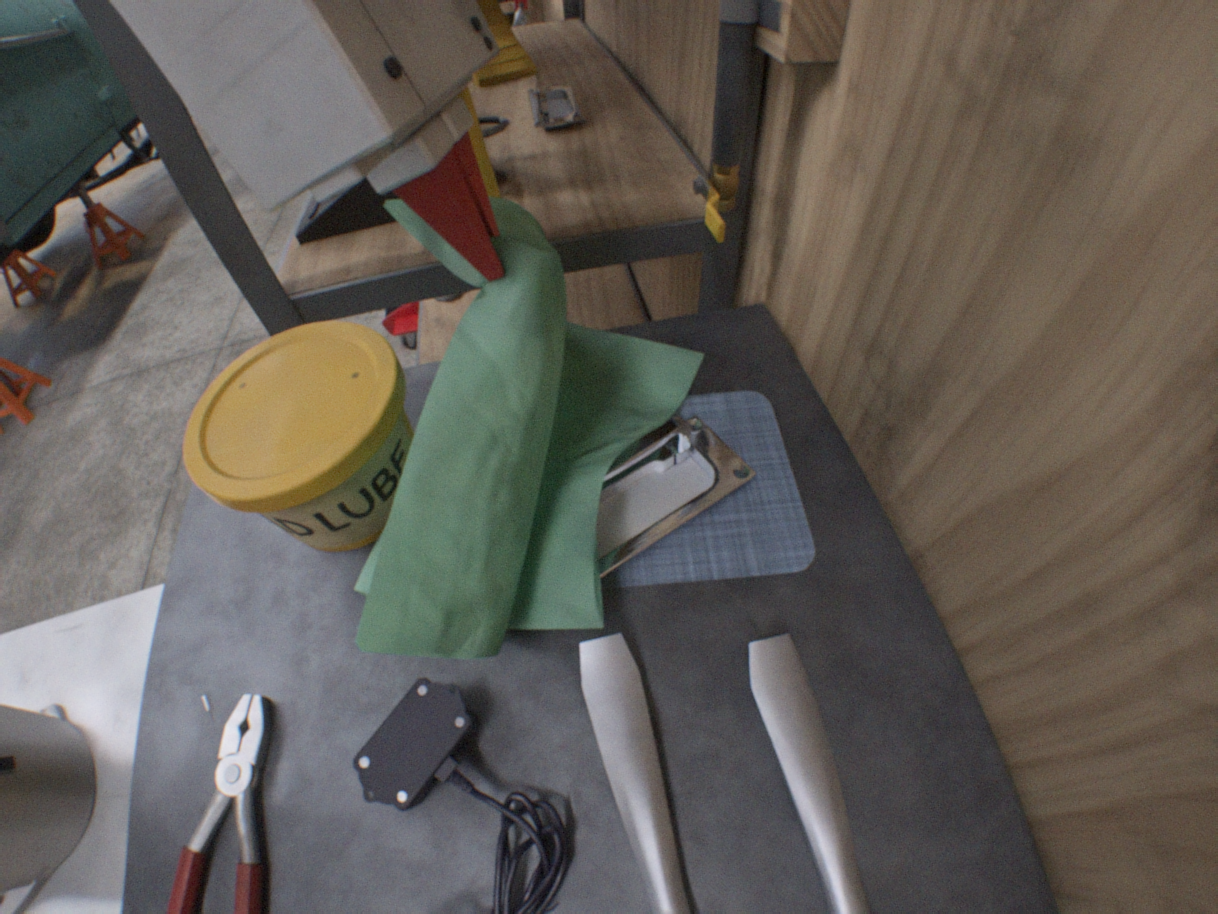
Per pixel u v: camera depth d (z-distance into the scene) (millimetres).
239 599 313
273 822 235
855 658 270
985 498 243
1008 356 211
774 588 298
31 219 1465
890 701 255
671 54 551
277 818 237
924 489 293
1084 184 150
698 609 294
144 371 1851
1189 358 127
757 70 353
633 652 282
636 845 217
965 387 244
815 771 226
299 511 275
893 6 213
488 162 329
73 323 2180
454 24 159
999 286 207
